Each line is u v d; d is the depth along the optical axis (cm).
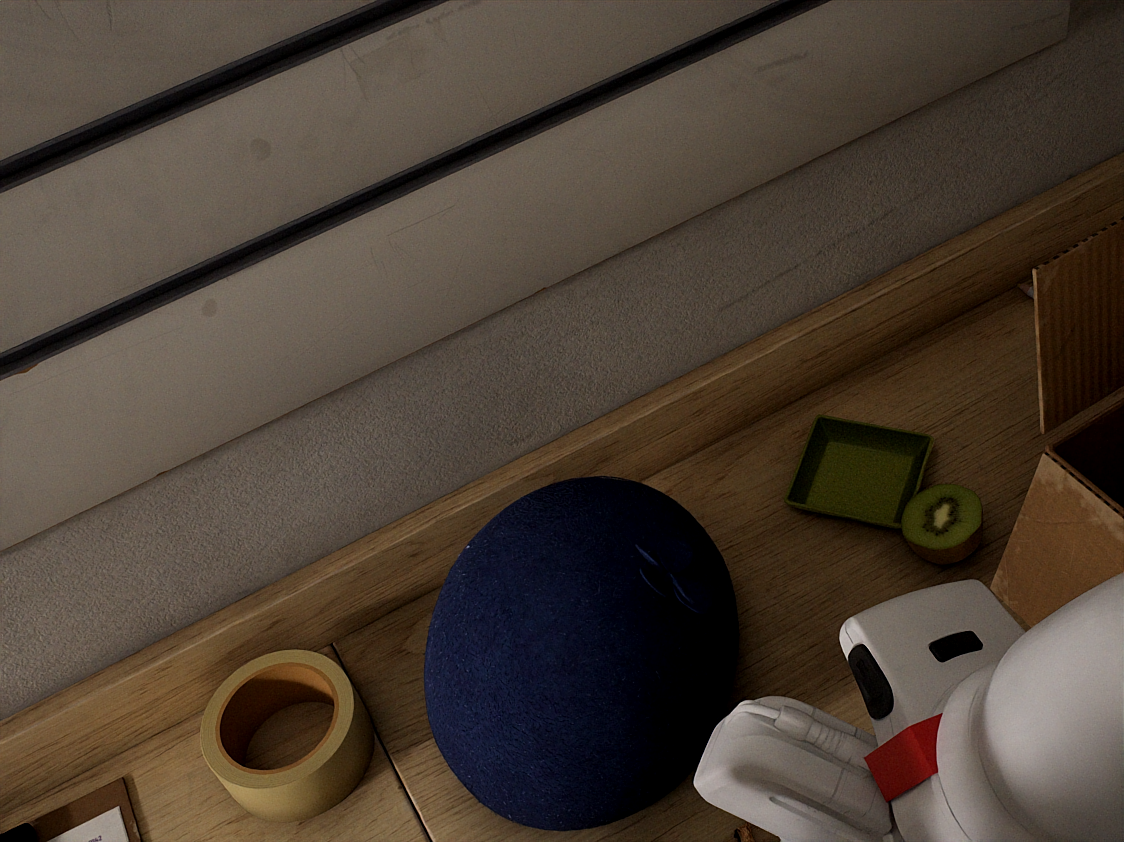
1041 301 74.2
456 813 87.9
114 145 66.4
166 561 88.4
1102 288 76.1
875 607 56.0
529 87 75.6
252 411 81.2
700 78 80.9
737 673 91.1
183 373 77.0
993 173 102.6
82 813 92.1
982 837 48.2
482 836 86.6
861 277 103.1
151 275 72.0
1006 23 90.0
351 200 76.5
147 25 63.4
